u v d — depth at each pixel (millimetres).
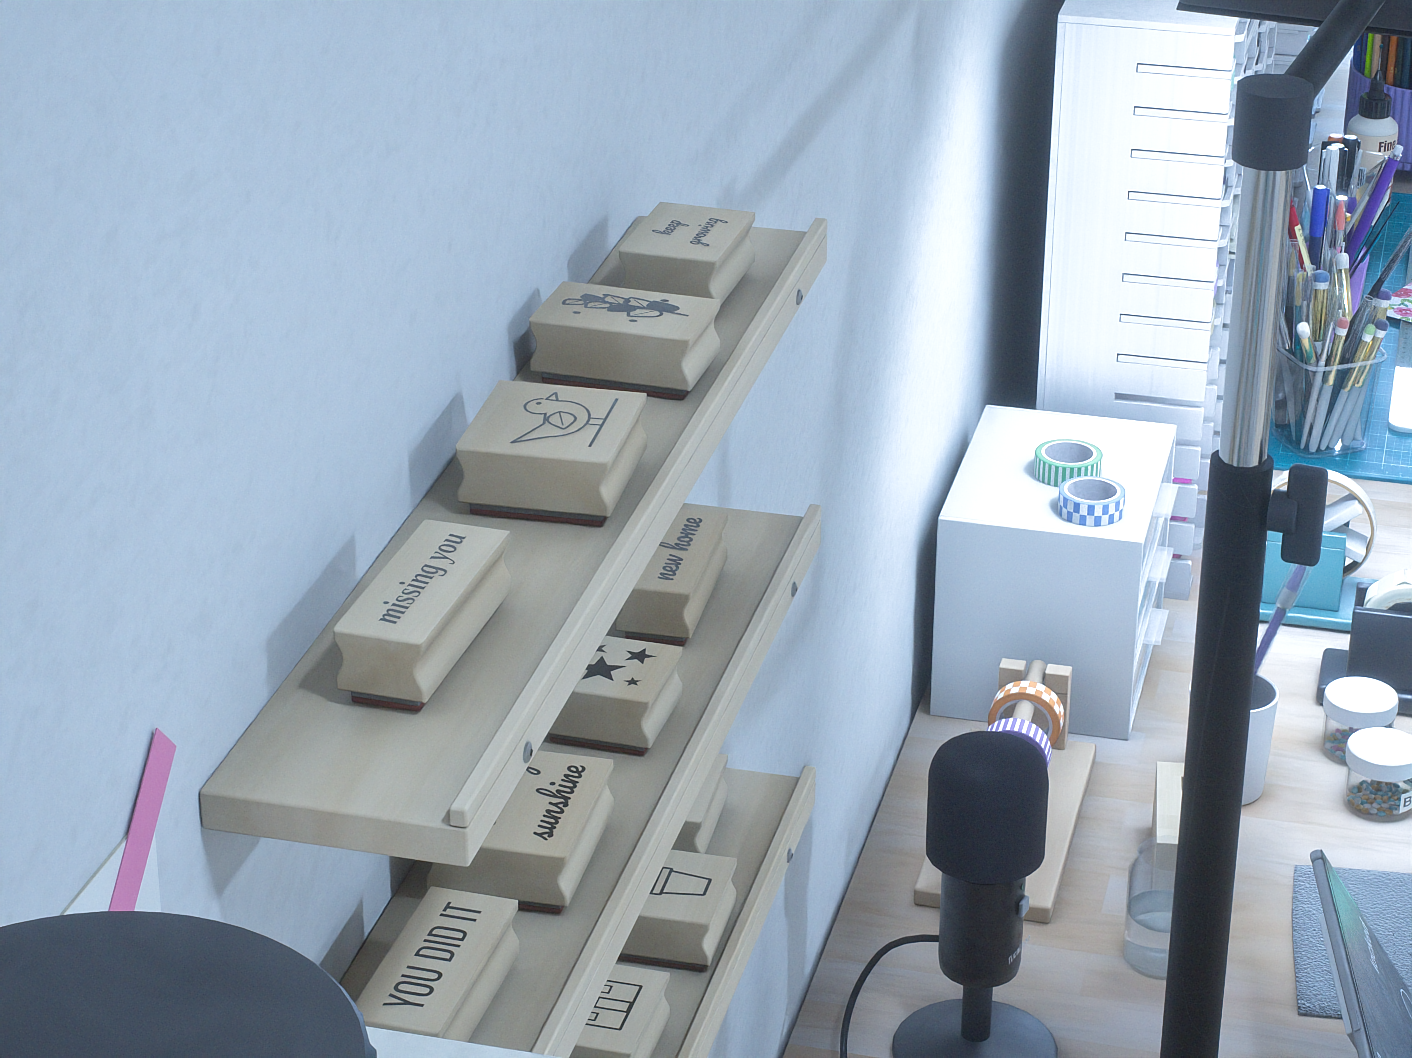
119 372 731
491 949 915
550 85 1049
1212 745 1314
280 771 818
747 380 1057
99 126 704
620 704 1046
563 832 969
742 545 1197
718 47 1277
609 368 1027
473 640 882
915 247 1810
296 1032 437
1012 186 2180
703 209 1119
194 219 764
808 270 1137
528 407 966
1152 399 2183
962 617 1953
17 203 669
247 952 454
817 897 1740
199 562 793
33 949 455
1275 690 1880
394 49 892
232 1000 444
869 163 1637
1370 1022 1482
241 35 780
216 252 780
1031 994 1718
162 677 778
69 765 729
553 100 1054
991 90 2031
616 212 1151
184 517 780
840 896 1815
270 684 853
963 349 2042
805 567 1198
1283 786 1914
